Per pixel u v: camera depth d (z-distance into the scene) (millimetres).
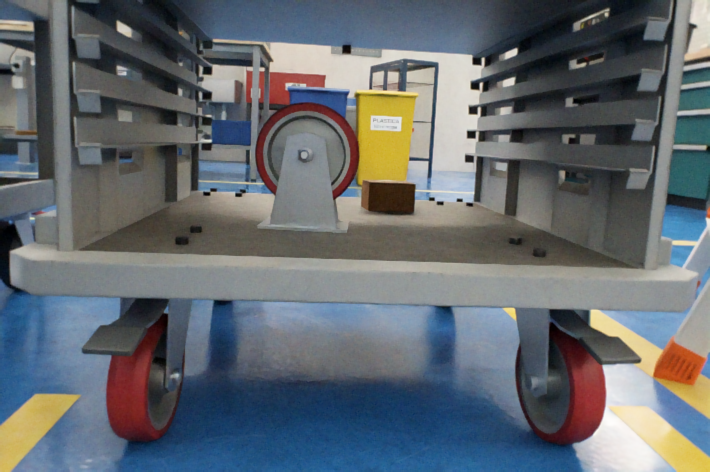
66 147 508
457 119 6724
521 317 654
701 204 3440
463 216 914
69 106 503
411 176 5399
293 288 501
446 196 3510
